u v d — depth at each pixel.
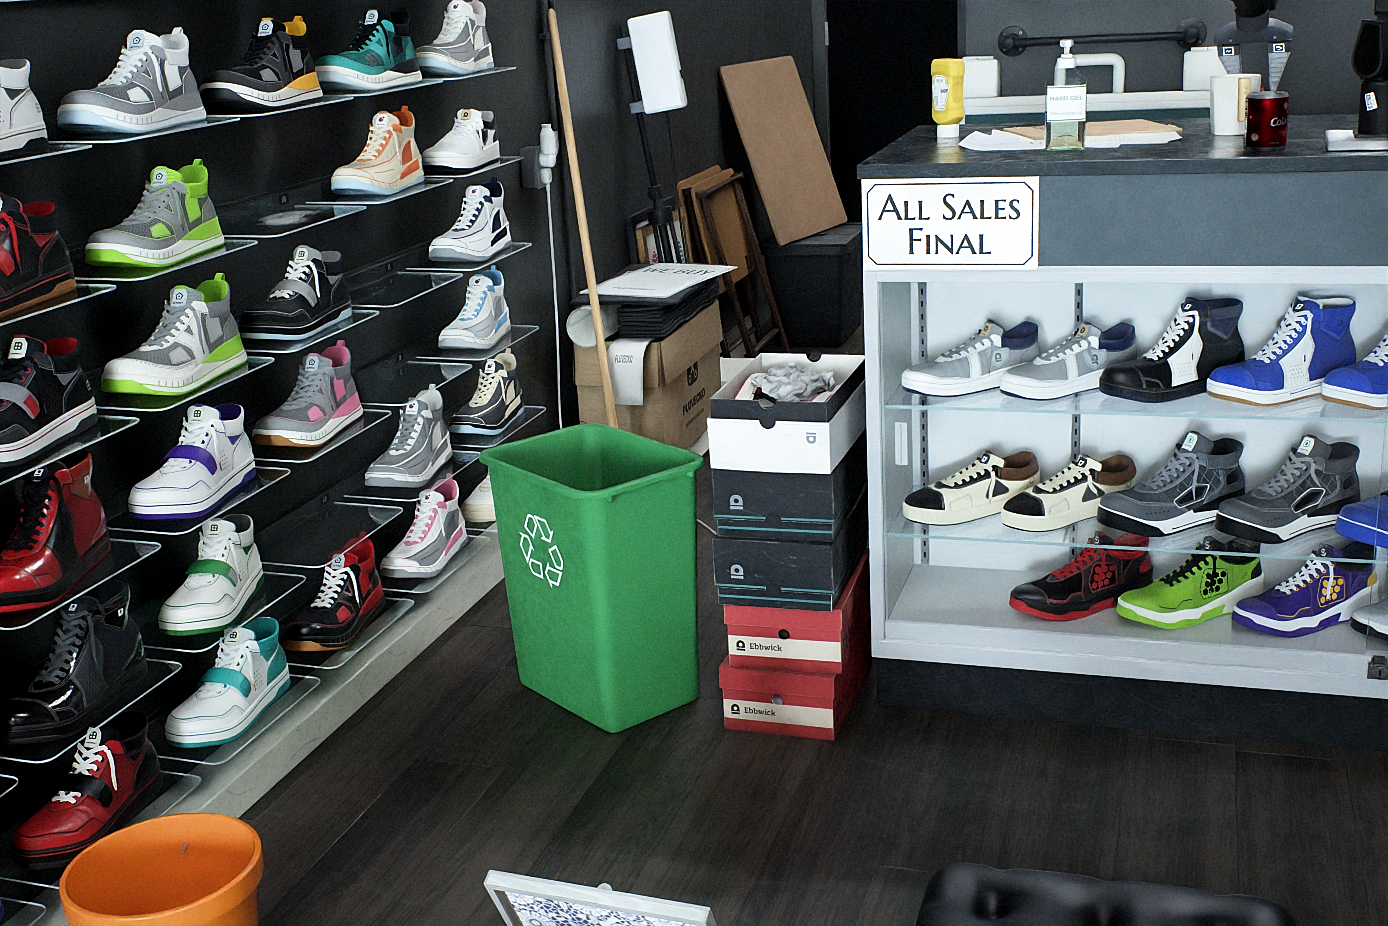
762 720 2.910
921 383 2.851
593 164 4.465
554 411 4.267
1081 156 2.589
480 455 3.021
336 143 3.131
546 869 2.514
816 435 2.688
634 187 4.798
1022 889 1.622
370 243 3.277
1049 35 4.104
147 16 2.555
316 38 3.044
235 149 2.804
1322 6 3.882
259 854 2.089
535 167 3.968
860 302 6.080
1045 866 2.438
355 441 3.252
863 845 2.527
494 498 3.042
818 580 2.771
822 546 2.750
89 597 2.275
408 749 2.939
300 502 3.054
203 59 2.703
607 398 4.013
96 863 2.136
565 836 2.608
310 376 2.880
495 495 3.034
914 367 2.887
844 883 2.426
